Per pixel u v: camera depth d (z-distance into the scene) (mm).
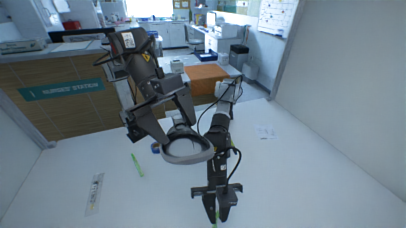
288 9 2023
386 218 494
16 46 896
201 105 2409
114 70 471
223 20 3836
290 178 621
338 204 534
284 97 1024
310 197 556
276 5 2196
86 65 1143
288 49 899
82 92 1243
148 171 635
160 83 231
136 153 708
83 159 668
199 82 1447
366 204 533
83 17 2866
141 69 287
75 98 1252
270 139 801
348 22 600
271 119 940
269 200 549
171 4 4751
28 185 558
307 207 528
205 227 477
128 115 272
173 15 4534
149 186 582
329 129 771
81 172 616
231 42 3238
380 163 590
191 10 5000
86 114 1367
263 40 2640
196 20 4922
